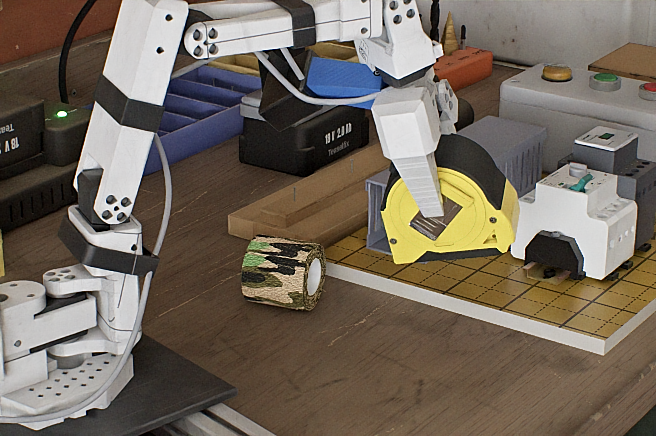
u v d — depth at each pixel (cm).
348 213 136.1
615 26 186.9
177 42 96.1
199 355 115.4
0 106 137.0
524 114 149.6
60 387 100.0
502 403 109.0
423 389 110.8
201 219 139.4
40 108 138.2
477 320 121.0
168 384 103.6
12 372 99.1
